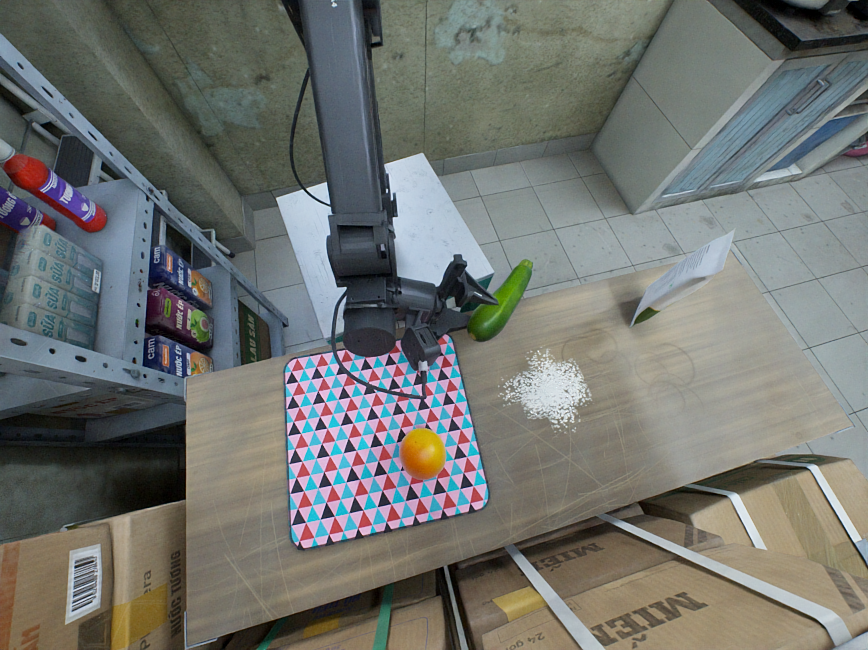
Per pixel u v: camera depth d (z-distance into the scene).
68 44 0.727
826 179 1.785
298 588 0.402
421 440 0.405
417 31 1.095
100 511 0.784
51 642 0.314
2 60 0.444
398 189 0.699
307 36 0.261
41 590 0.319
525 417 0.487
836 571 0.259
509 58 1.257
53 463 0.706
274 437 0.469
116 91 0.835
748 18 1.003
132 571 0.406
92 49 0.749
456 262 0.380
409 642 0.343
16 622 0.293
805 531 0.455
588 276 1.510
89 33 0.750
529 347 0.529
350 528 0.425
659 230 1.620
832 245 1.609
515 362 0.519
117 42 0.849
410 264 0.628
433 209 0.680
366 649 0.347
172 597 0.452
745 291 0.577
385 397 0.491
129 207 0.623
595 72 1.404
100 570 0.382
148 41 0.935
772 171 1.700
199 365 0.787
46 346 0.396
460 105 1.389
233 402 0.487
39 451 0.684
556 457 0.466
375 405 0.486
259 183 1.485
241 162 1.367
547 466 0.461
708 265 0.396
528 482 0.453
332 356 0.514
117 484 0.846
